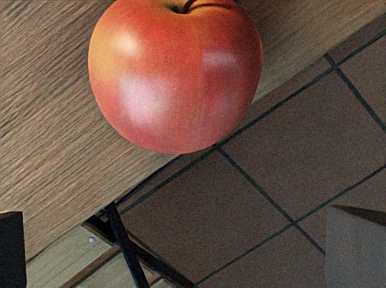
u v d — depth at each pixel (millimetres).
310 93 1272
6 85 338
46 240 396
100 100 292
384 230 80
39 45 328
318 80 1258
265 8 328
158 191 1367
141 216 1399
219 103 279
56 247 809
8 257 94
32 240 395
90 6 320
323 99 1282
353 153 1358
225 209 1408
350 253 91
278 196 1402
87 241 809
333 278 98
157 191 1367
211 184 1369
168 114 278
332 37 340
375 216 88
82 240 807
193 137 288
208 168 1347
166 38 271
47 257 817
